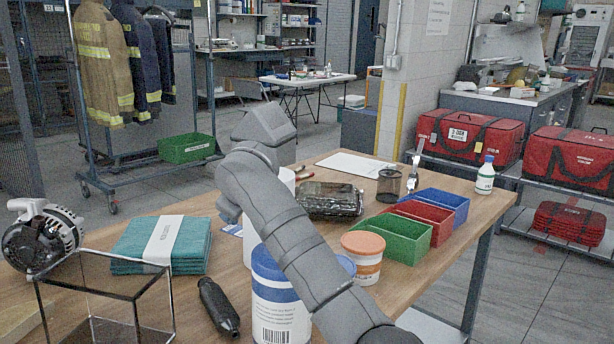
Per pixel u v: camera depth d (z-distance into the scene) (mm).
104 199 3434
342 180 1627
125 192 3583
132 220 1119
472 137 3075
